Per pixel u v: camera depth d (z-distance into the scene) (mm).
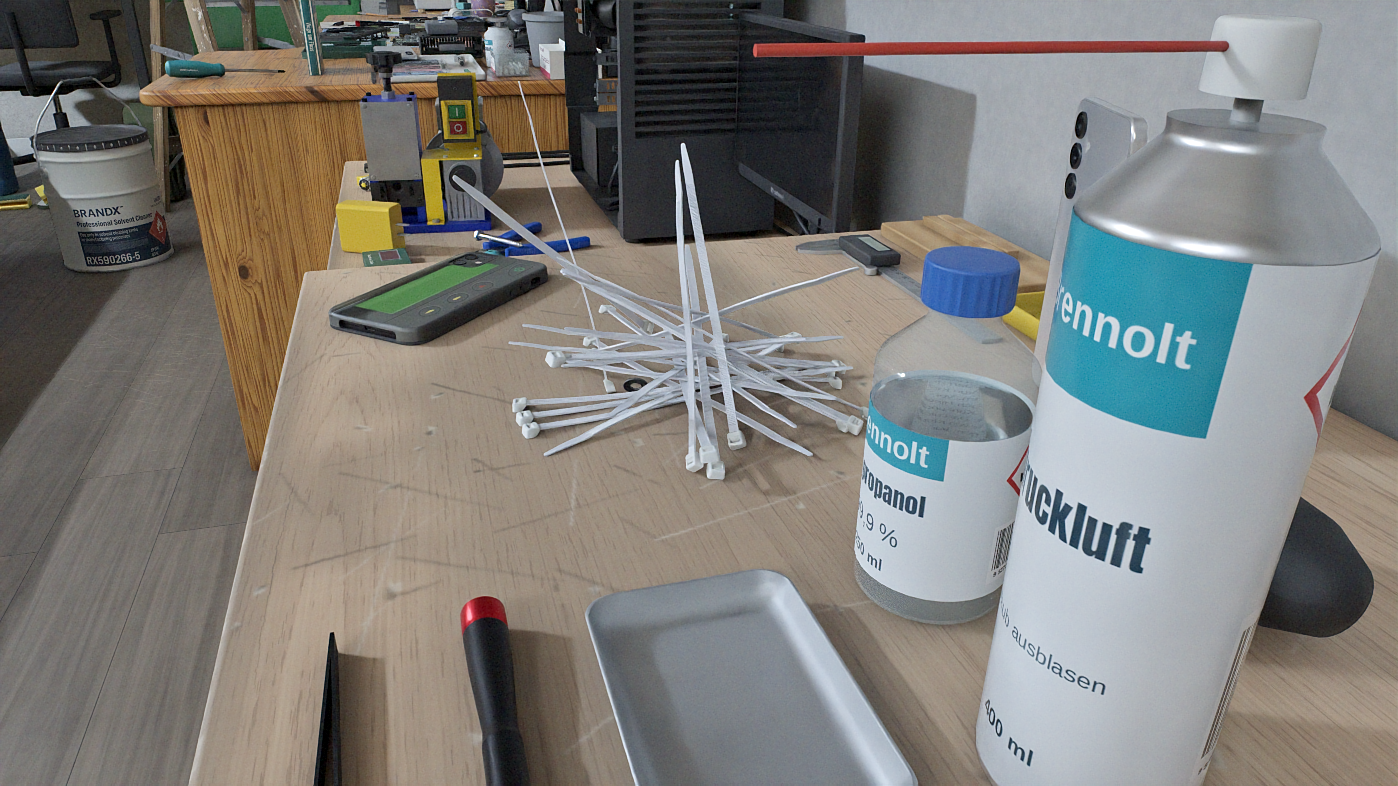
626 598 355
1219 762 302
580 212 1357
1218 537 224
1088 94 724
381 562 392
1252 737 312
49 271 2995
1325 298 199
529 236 519
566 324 637
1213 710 252
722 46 1136
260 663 336
